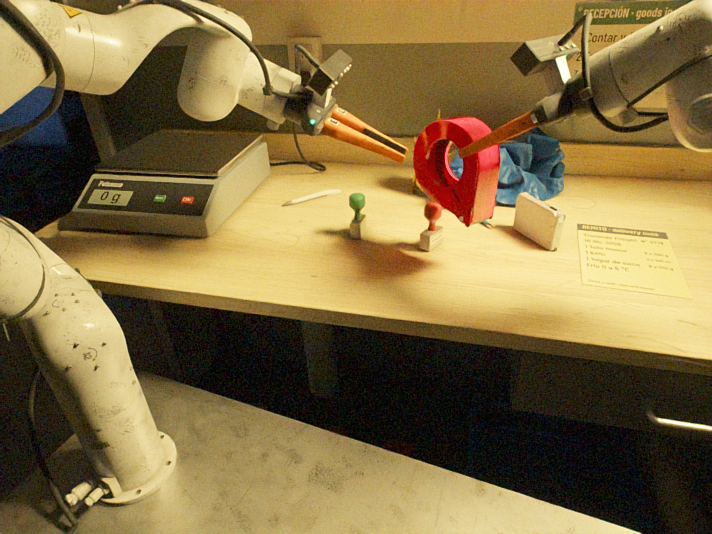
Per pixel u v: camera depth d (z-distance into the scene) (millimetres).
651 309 702
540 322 690
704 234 872
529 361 707
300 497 695
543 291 751
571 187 1067
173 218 932
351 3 1078
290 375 1657
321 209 1034
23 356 2079
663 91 530
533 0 987
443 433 1427
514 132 619
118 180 1006
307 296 770
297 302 758
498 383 1543
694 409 676
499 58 1058
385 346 1586
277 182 1172
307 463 742
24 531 673
